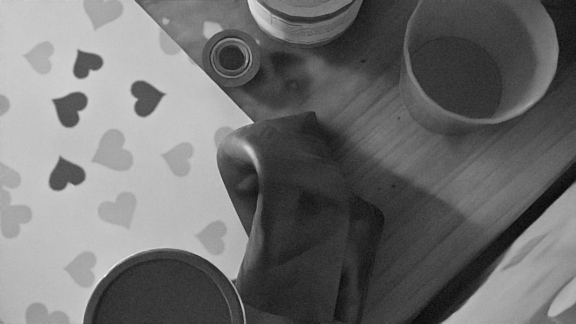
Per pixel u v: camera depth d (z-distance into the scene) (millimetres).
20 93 645
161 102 644
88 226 634
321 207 585
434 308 678
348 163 640
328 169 599
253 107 644
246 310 628
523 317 422
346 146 641
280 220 582
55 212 635
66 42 649
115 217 634
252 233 596
